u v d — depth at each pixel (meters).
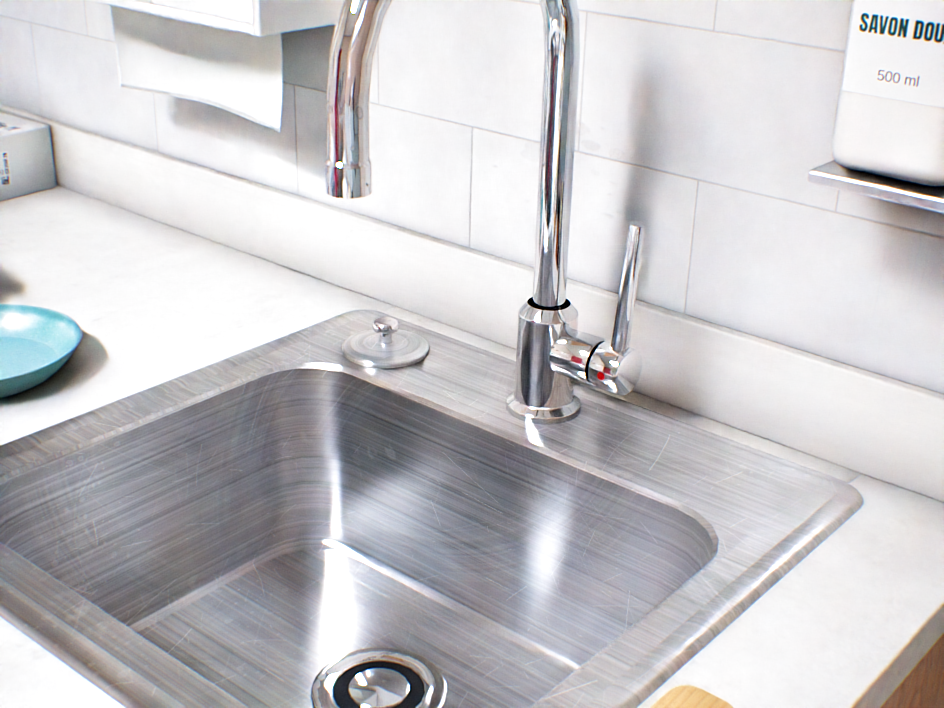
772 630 0.682
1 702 0.613
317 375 0.972
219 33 1.057
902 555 0.752
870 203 0.786
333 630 0.914
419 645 0.901
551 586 0.880
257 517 0.982
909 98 0.670
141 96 1.236
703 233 0.871
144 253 1.186
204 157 1.201
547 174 0.830
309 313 1.065
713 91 0.832
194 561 0.942
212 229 1.215
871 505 0.804
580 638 0.874
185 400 0.906
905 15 0.658
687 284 0.892
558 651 0.890
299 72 1.081
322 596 0.951
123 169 1.279
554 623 0.886
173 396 0.911
